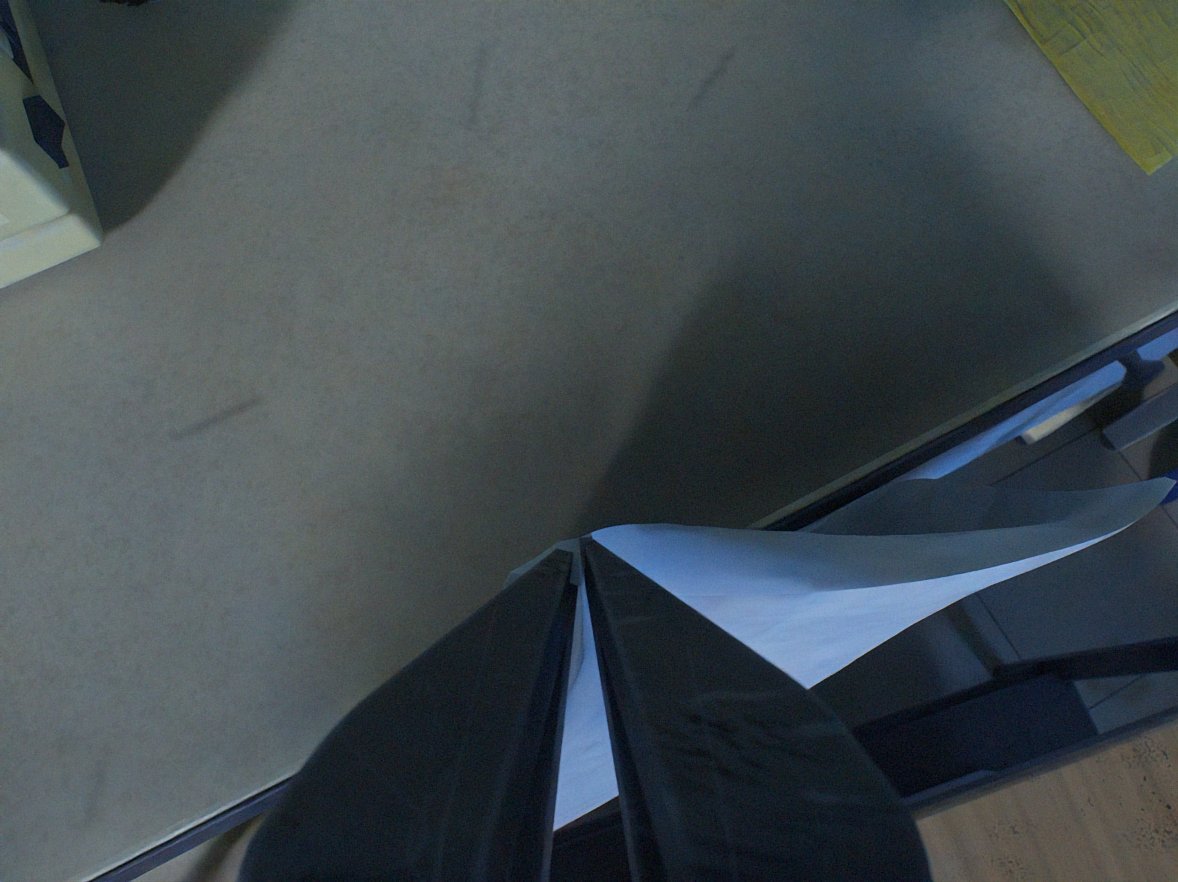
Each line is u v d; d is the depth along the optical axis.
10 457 0.245
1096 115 0.278
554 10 0.304
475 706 0.079
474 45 0.298
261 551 0.233
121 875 0.209
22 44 0.277
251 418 0.248
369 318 0.259
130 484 0.241
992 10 0.298
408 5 0.307
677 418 0.244
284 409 0.248
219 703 0.218
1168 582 1.008
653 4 0.303
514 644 0.093
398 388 0.250
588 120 0.285
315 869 0.059
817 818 0.061
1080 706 0.820
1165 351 0.736
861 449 0.239
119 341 0.258
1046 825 0.360
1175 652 0.649
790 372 0.248
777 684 0.081
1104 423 1.085
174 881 0.919
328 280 0.264
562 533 0.232
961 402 0.243
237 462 0.243
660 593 0.106
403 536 0.233
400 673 0.086
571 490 0.237
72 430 0.248
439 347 0.254
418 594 0.227
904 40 0.294
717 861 0.059
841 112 0.283
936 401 0.244
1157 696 0.961
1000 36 0.294
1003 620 0.998
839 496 0.235
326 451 0.243
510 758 0.071
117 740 0.215
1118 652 0.722
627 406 0.246
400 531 0.234
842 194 0.271
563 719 0.115
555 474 0.239
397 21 0.304
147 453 0.244
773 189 0.272
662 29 0.299
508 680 0.085
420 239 0.269
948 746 0.810
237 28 0.305
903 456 0.239
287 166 0.281
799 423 0.242
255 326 0.259
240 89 0.294
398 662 0.221
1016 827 0.360
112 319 0.261
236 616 0.226
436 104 0.289
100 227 0.263
